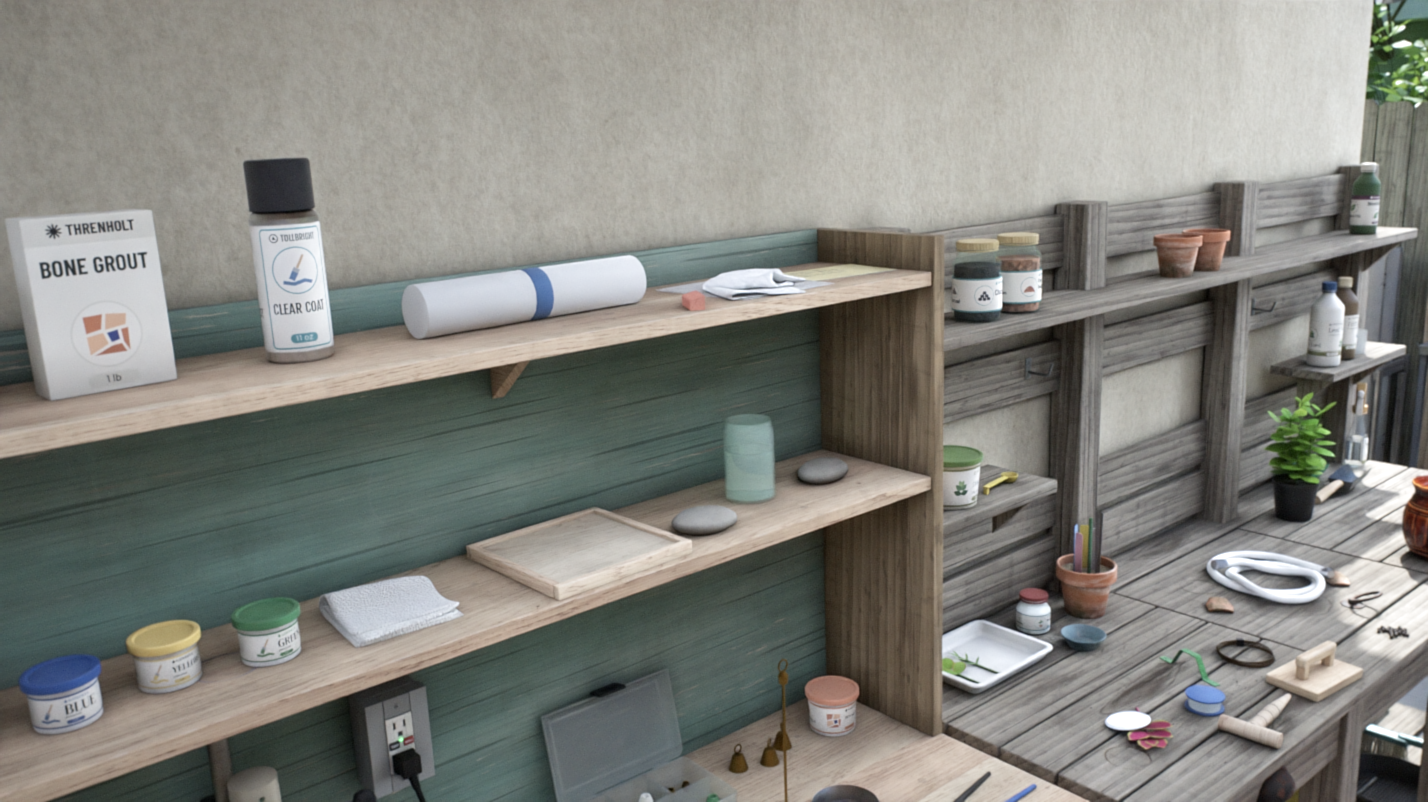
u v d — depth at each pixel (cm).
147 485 122.1
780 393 180.0
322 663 118.8
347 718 141.0
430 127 138.2
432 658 121.6
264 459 129.7
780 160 175.0
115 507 120.4
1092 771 173.3
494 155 144.2
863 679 190.4
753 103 169.9
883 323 172.8
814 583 191.7
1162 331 250.8
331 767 140.7
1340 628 216.3
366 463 137.6
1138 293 213.8
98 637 121.3
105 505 119.8
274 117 126.5
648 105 158.0
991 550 222.1
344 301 132.8
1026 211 216.5
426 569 143.2
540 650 158.0
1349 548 254.0
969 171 204.1
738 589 180.6
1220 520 272.3
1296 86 278.0
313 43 128.0
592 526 152.4
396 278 138.4
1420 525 242.7
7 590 115.1
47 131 112.9
